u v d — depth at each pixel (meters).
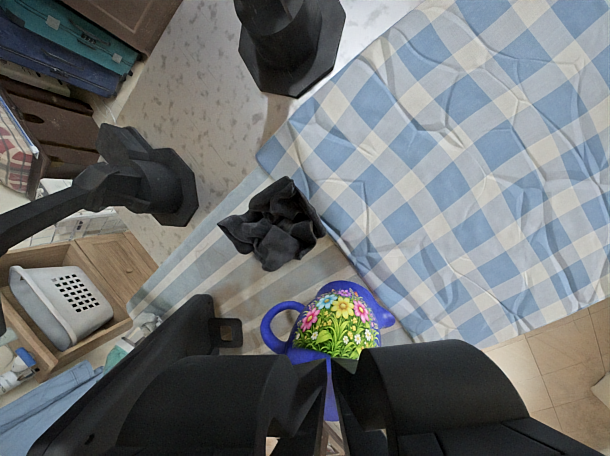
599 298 0.173
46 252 0.785
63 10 0.651
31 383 0.715
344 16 0.262
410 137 0.169
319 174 0.196
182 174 0.405
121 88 1.109
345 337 0.134
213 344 0.293
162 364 0.176
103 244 0.961
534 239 0.173
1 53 0.645
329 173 0.194
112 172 0.294
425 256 0.200
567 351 1.050
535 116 0.144
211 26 0.308
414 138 0.169
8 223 0.173
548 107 0.140
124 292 0.937
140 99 0.378
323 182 0.198
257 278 0.257
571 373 1.087
